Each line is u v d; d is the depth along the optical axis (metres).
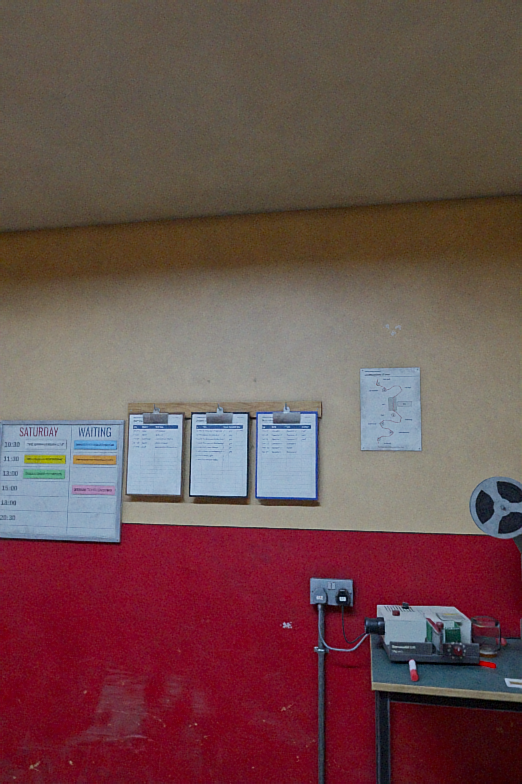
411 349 2.007
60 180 1.934
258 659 1.981
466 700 1.425
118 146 1.720
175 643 2.042
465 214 2.027
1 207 2.146
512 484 1.626
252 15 1.208
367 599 1.937
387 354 2.021
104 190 2.003
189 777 1.978
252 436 2.078
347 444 2.011
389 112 1.538
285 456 2.009
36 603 2.160
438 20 1.215
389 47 1.296
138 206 2.127
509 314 1.959
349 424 2.017
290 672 1.956
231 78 1.409
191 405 2.119
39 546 2.185
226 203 2.095
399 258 2.053
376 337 2.036
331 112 1.542
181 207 2.132
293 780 1.913
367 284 2.064
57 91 1.464
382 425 1.992
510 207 2.000
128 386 2.193
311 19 1.217
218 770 1.962
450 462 1.938
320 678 1.912
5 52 1.324
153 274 2.229
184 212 2.175
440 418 1.961
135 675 2.056
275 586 2.000
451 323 1.992
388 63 1.349
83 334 2.255
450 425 1.952
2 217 2.235
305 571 1.986
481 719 1.827
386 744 1.444
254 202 2.084
